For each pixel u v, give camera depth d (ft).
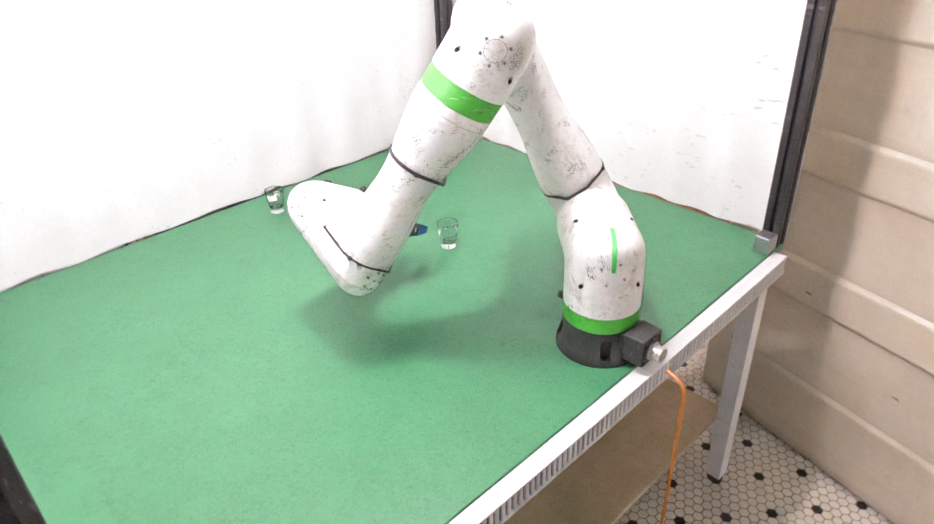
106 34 4.744
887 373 5.419
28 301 4.674
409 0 6.462
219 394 3.788
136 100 5.036
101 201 5.127
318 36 5.953
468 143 3.319
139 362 4.055
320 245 3.740
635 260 3.600
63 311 4.553
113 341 4.244
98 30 4.703
